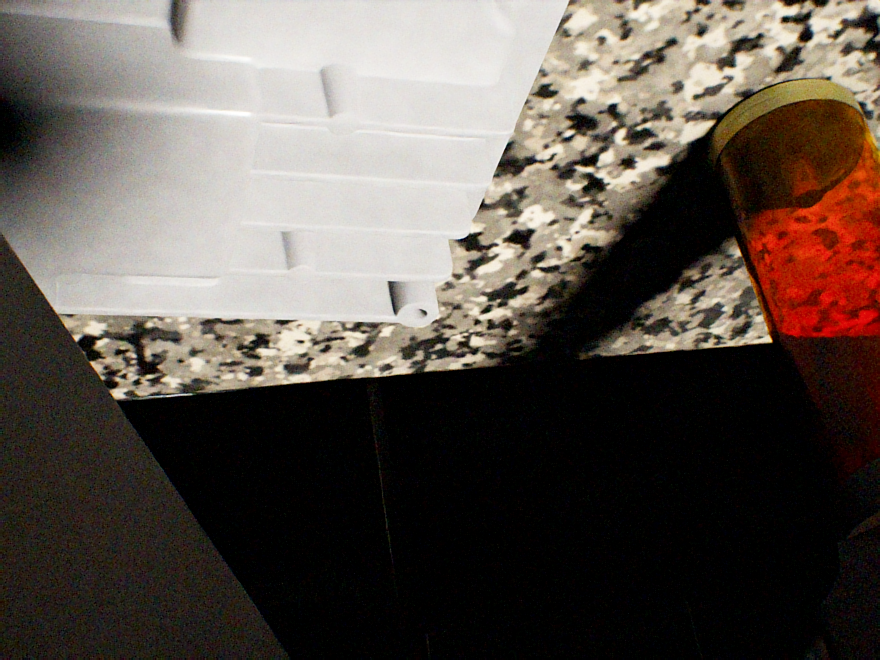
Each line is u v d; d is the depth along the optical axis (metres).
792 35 0.280
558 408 2.013
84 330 0.328
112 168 0.229
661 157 0.307
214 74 0.226
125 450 0.088
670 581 2.180
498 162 0.299
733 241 0.342
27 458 0.075
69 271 0.251
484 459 1.971
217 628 0.095
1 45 0.217
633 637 1.582
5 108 0.213
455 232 0.263
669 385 1.962
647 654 1.571
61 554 0.076
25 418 0.076
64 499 0.078
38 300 0.081
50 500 0.076
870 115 0.307
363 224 0.258
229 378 0.358
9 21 0.221
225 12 0.221
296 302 0.280
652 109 0.293
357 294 0.286
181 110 0.221
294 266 0.264
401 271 0.273
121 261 0.251
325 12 0.225
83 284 0.268
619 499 1.851
